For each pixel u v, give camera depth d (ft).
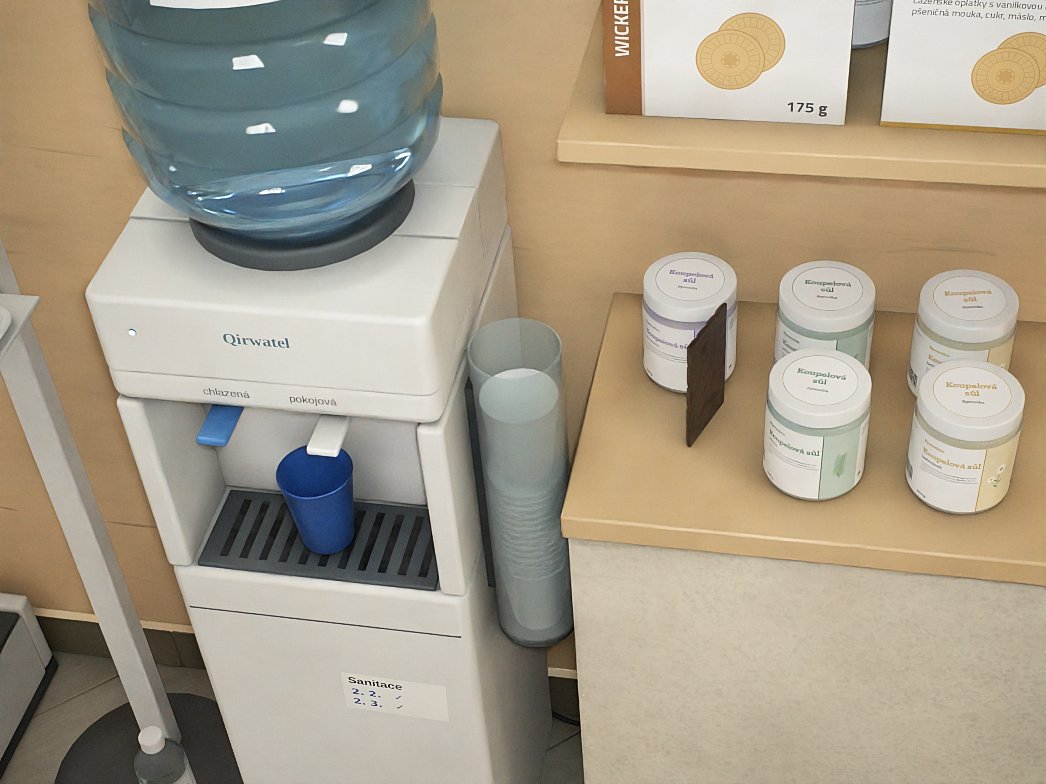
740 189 4.883
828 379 4.333
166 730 6.728
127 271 4.300
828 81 3.817
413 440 4.892
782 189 4.853
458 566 4.705
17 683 6.906
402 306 4.105
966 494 4.322
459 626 4.903
